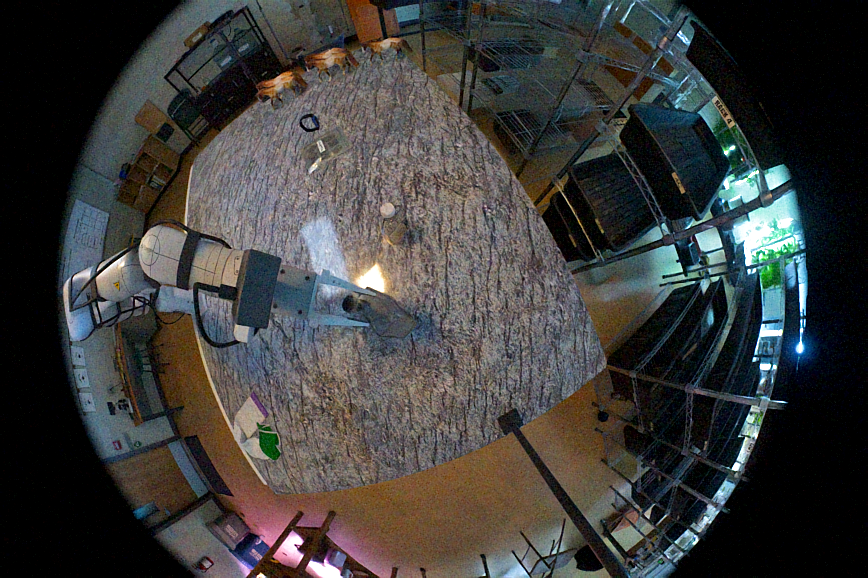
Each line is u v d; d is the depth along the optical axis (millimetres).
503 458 1277
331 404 541
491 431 523
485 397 536
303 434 528
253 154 661
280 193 626
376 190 613
